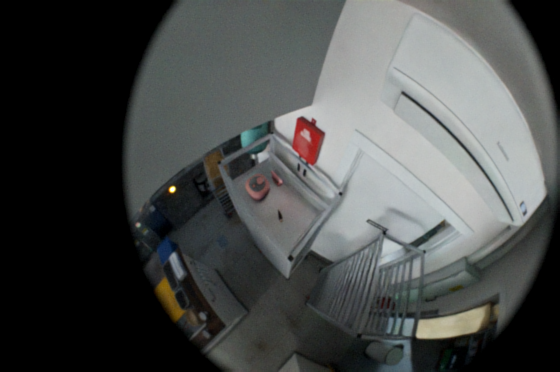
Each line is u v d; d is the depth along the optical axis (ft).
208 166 4.006
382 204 2.923
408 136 1.762
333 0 1.121
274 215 2.582
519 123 0.425
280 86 1.483
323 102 2.214
